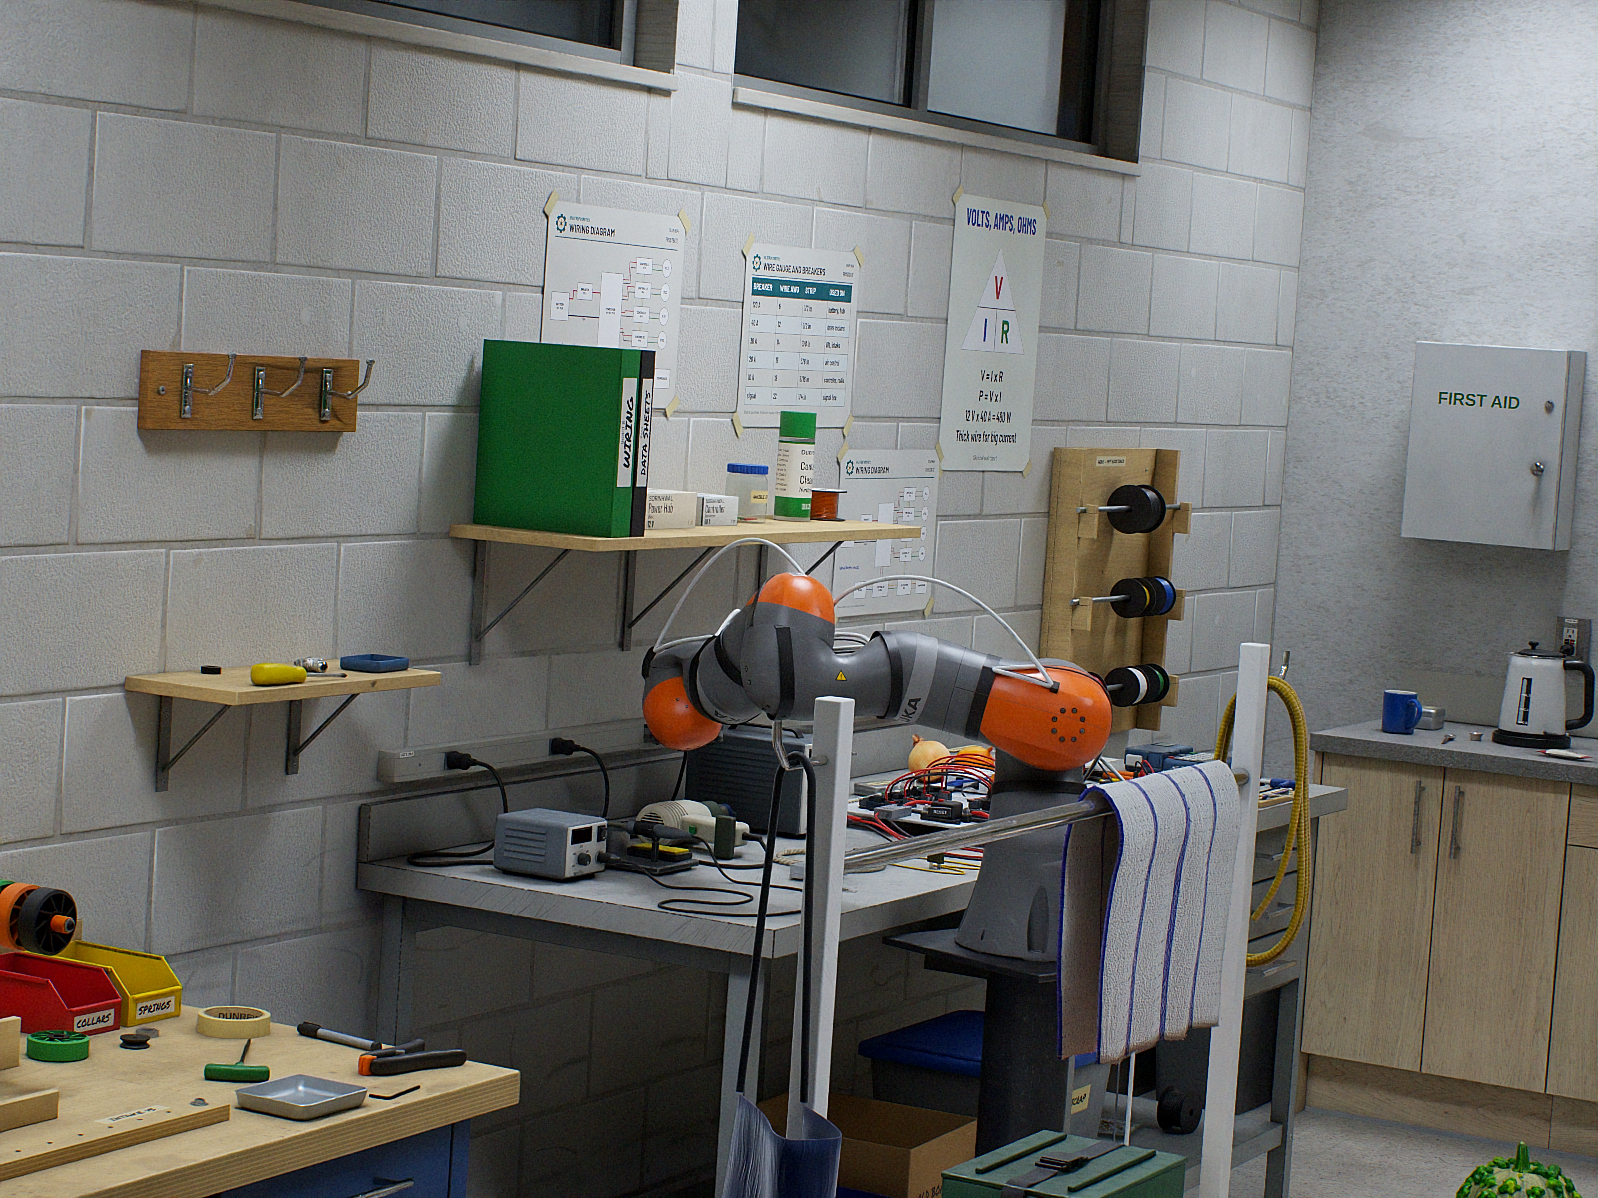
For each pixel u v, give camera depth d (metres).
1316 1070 7.973
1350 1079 7.932
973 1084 6.152
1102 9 7.528
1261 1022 7.926
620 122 5.666
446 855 5.294
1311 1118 7.911
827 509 6.152
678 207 5.854
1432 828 7.746
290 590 5.000
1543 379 8.021
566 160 5.535
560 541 5.230
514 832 5.146
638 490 5.305
